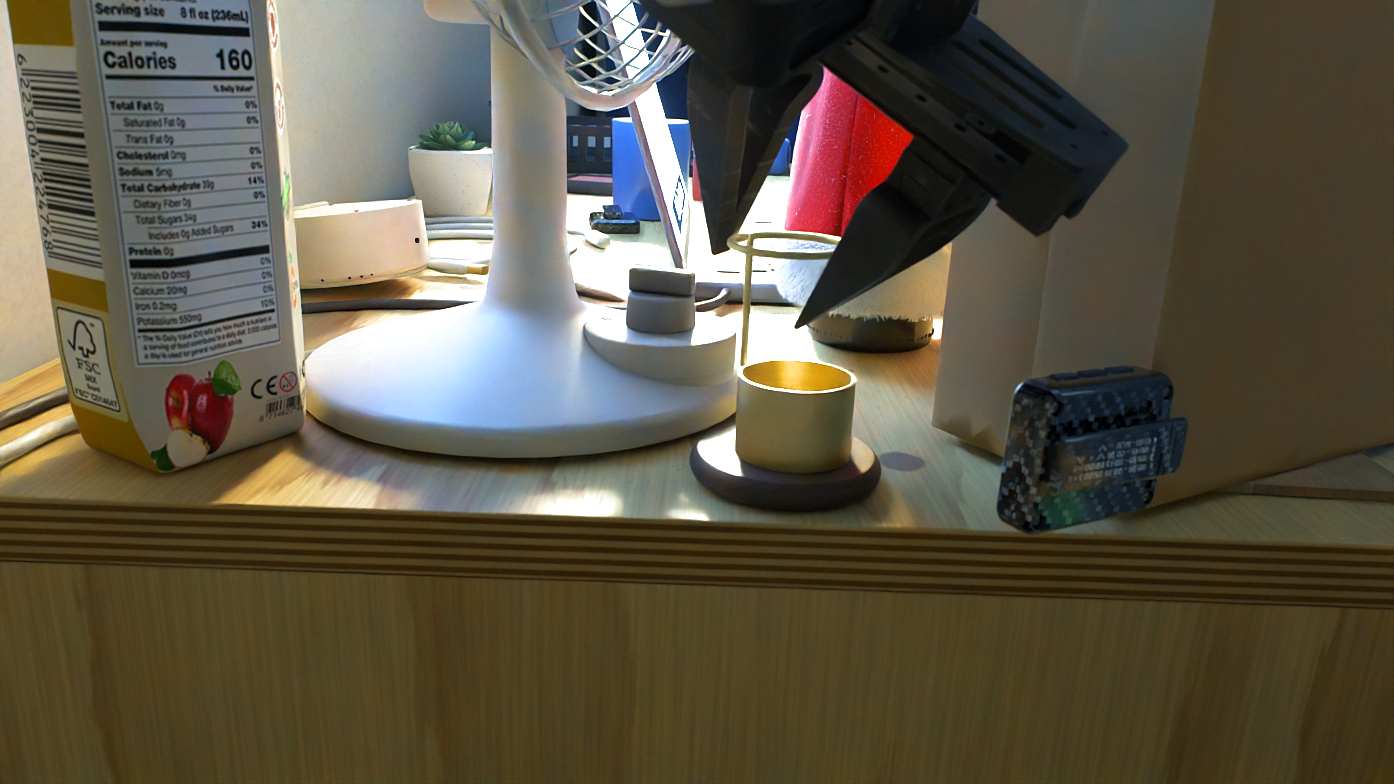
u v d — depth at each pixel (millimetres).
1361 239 388
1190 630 370
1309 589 365
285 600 368
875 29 280
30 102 350
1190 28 322
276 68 384
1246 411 384
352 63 991
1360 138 368
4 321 503
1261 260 360
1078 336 373
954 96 277
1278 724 381
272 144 381
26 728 385
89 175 342
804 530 359
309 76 883
